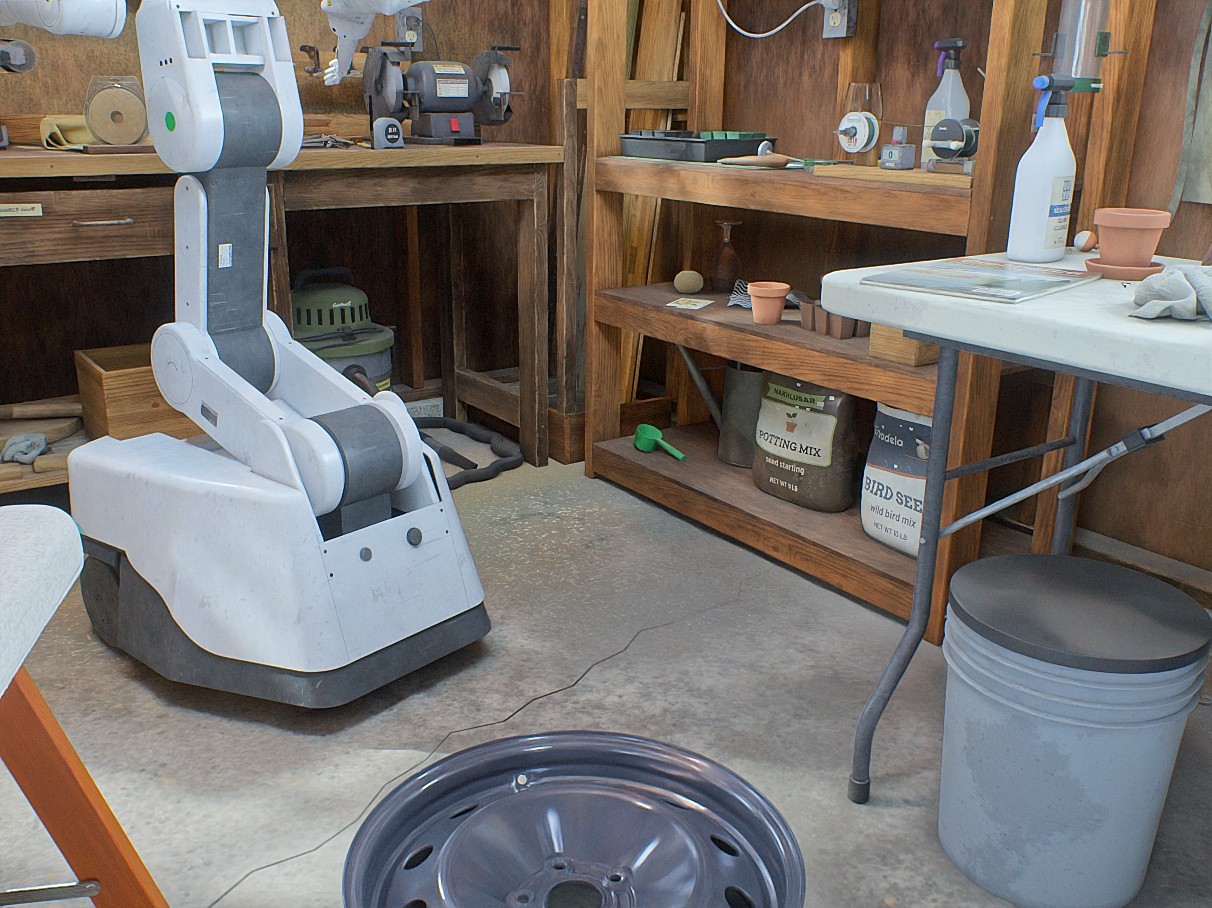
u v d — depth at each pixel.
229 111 1.735
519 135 3.468
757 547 2.405
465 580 1.900
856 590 2.181
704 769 1.304
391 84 2.664
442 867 1.138
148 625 1.807
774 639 2.057
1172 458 2.162
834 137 2.613
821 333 2.260
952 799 1.439
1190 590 2.085
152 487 1.767
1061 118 1.541
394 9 1.828
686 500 2.585
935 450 1.479
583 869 1.213
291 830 1.510
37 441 2.389
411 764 1.661
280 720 1.774
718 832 1.233
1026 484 2.341
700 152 2.406
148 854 1.459
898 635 2.078
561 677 1.915
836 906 1.379
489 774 1.329
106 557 1.864
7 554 0.784
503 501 2.741
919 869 1.447
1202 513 2.131
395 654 1.786
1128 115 1.946
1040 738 1.300
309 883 1.409
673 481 2.614
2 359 2.791
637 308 2.616
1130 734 1.274
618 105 2.653
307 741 1.717
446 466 2.994
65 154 2.156
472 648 2.012
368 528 1.765
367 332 2.814
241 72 1.803
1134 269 1.415
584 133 3.258
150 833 1.500
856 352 2.107
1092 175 1.962
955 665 1.392
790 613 2.162
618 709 1.817
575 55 3.232
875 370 2.045
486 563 2.377
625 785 1.314
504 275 3.568
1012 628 1.305
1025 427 2.421
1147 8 1.897
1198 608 1.362
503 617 2.132
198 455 1.853
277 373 1.996
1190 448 2.129
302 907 1.367
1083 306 1.245
